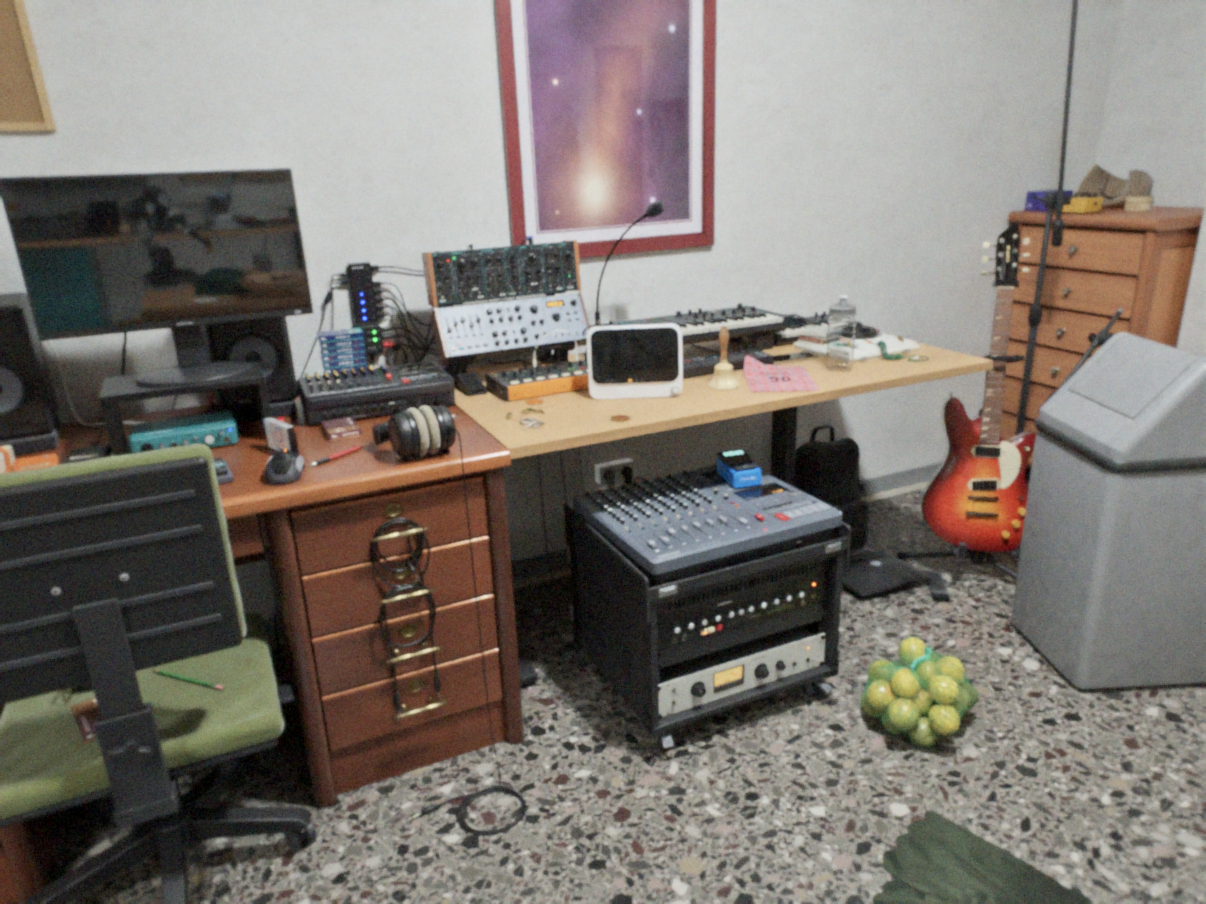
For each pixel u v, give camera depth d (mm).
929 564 2912
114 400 1828
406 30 2289
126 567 1366
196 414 2211
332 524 1771
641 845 1799
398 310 2488
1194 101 3127
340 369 2275
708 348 2705
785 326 2626
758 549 1999
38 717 1596
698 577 1920
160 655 1427
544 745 2106
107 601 1360
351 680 1891
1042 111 3292
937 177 3173
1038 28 3169
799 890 1682
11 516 1280
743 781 1965
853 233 3088
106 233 1812
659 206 2395
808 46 2799
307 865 1786
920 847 1766
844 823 1838
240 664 1729
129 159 2116
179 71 2108
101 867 1669
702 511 2104
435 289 2288
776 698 2248
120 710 1416
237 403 2118
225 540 1446
